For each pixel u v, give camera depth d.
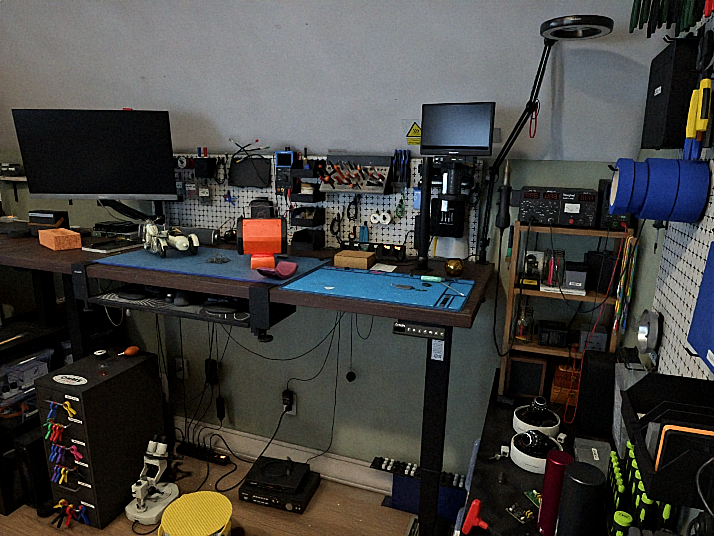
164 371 2.729
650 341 1.084
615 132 1.638
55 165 1.983
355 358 2.287
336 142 2.038
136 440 2.237
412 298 1.408
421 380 2.195
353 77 1.734
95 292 2.784
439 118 1.597
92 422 1.988
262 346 2.457
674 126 0.973
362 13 1.515
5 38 2.008
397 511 2.255
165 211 2.457
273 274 1.655
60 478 2.038
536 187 1.700
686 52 0.939
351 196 2.119
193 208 2.393
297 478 2.313
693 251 0.939
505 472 1.331
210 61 1.839
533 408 1.524
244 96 1.949
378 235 2.093
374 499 2.333
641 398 0.780
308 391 2.420
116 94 2.135
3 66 2.165
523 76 1.554
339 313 2.265
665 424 0.579
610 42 1.386
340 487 2.414
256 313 1.505
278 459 2.455
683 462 0.563
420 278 1.628
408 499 2.233
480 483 1.285
